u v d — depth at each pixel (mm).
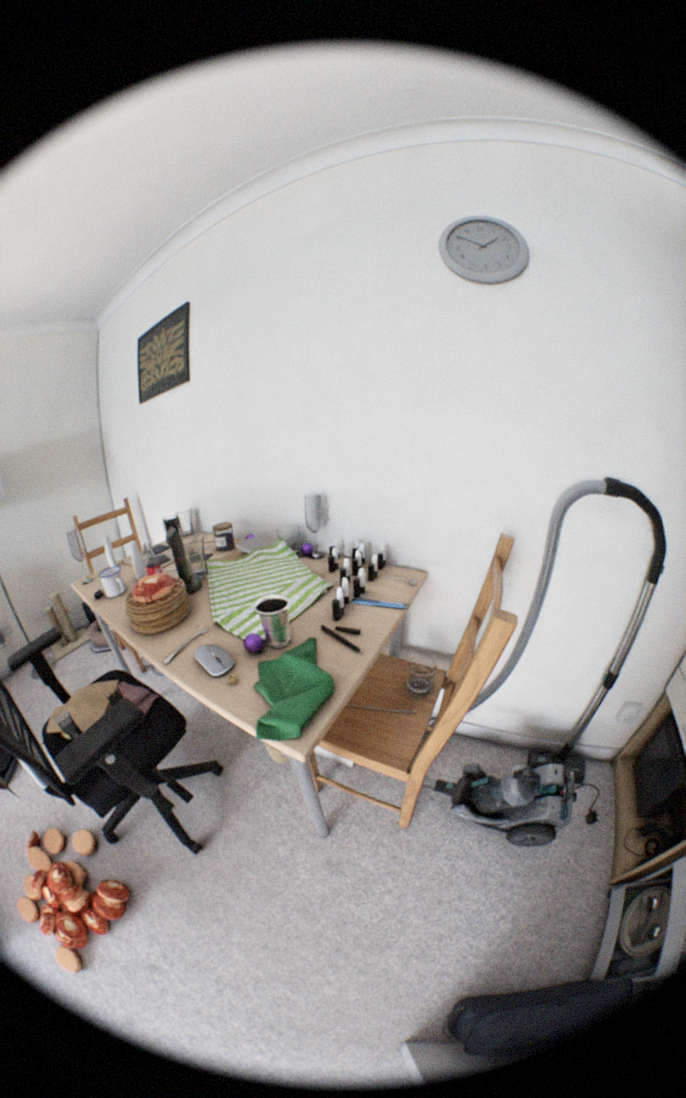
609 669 705
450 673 888
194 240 762
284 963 312
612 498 596
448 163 305
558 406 585
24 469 1207
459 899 500
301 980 257
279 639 607
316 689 482
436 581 950
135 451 1515
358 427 870
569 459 624
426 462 820
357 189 468
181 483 1382
